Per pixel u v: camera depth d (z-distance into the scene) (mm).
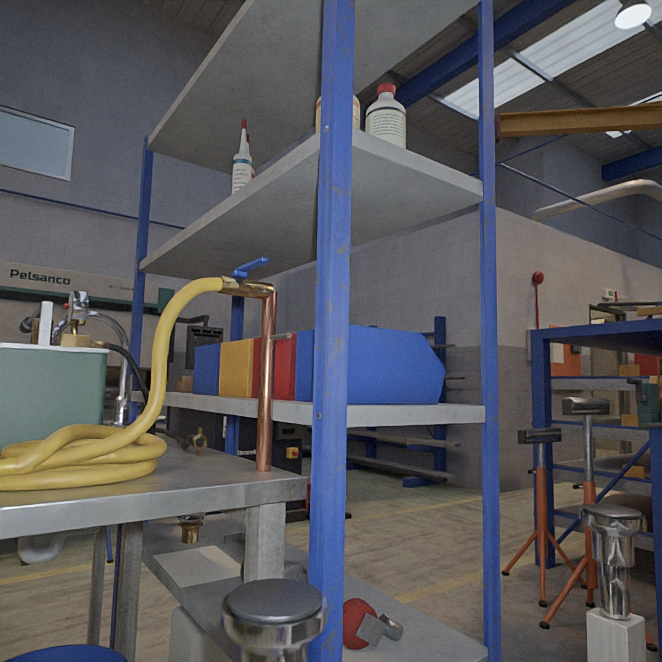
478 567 2736
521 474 4987
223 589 1064
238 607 262
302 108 1372
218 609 968
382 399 793
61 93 6503
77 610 2105
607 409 2255
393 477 5482
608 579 492
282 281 8288
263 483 620
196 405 1071
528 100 9424
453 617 2124
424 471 5091
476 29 7423
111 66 6905
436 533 3369
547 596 2368
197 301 7389
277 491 631
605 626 485
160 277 7090
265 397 699
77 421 815
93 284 5247
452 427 5236
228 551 1309
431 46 8010
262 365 706
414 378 839
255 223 1093
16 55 6229
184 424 3744
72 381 815
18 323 4899
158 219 7135
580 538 3334
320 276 700
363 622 834
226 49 1139
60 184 6416
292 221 1074
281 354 922
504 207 10928
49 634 1899
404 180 850
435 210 988
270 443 698
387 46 1116
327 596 640
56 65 6492
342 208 703
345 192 708
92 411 829
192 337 5561
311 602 270
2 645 1812
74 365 819
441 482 5187
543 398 2839
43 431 786
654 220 12326
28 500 490
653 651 1879
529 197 10436
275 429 3558
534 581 2552
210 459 790
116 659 984
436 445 4933
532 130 3438
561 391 5541
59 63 6515
